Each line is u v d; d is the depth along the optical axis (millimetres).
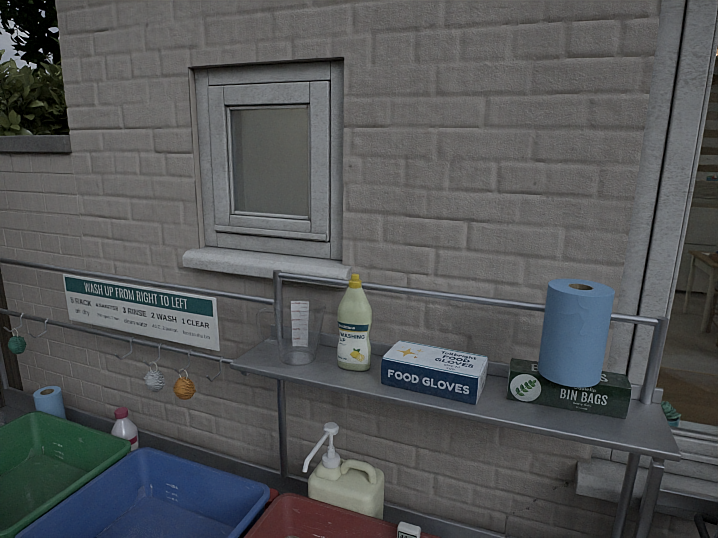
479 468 1323
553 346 938
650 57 961
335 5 1175
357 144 1234
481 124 1116
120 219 1611
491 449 1299
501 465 1298
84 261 1720
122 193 1576
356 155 1244
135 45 1420
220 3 1282
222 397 1624
